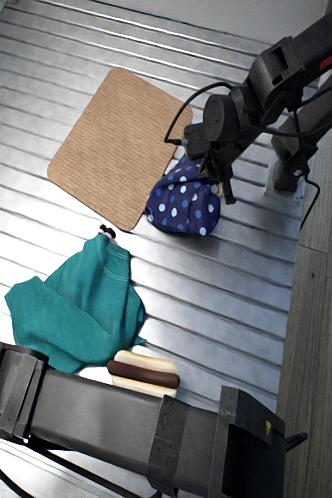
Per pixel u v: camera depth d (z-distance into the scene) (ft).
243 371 2.515
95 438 1.097
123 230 2.907
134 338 2.610
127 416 1.089
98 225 2.939
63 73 3.503
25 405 1.200
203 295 2.708
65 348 2.515
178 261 2.806
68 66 3.530
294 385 5.033
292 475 4.670
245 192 2.985
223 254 2.811
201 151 2.255
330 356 5.143
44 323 2.627
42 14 3.790
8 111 3.373
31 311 2.680
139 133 3.211
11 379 1.254
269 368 2.514
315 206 5.941
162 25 3.664
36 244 2.909
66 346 2.519
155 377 2.395
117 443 1.069
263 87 1.997
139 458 1.033
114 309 2.568
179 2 3.530
